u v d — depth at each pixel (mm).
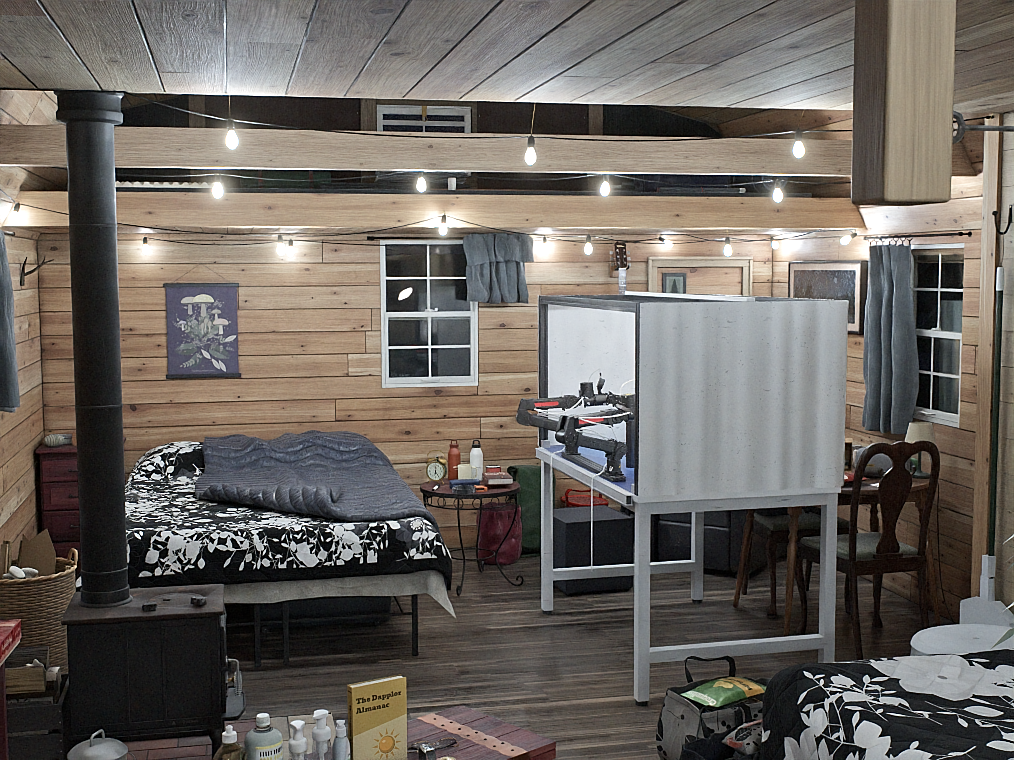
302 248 7547
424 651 5782
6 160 4843
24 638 4736
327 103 7502
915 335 6412
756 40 3228
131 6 2780
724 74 3803
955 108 4640
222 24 2985
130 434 7429
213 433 7531
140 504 6094
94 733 3923
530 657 5687
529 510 7660
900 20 622
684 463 4979
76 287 4179
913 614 6361
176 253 7394
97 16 2889
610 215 6618
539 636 6010
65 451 6913
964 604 4995
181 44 3249
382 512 5723
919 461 6107
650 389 4906
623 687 5275
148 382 7425
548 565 6366
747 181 7036
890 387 6608
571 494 8042
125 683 4171
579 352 6389
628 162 5372
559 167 5310
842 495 5961
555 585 6871
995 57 3512
